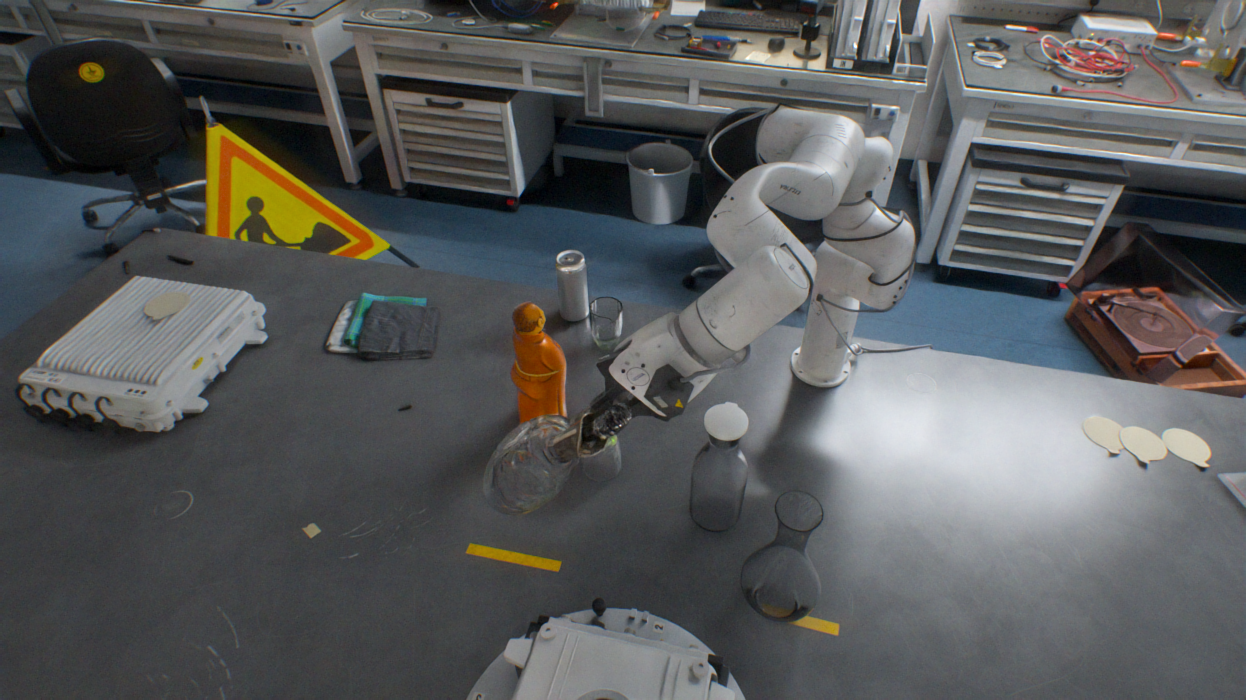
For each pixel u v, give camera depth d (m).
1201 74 2.750
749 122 2.283
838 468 1.345
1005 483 1.326
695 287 3.120
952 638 1.108
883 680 1.059
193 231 3.369
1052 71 2.783
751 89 2.865
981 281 3.188
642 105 3.804
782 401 1.469
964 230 2.964
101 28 3.361
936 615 1.135
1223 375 2.643
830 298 1.376
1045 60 2.866
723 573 1.182
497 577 1.170
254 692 1.032
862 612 1.136
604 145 3.690
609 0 2.842
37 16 3.373
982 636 1.111
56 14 3.362
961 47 2.954
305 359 1.536
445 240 3.349
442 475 1.318
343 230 2.910
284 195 2.720
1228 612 1.147
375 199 3.602
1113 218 3.288
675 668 0.952
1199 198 3.596
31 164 3.801
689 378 0.759
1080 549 1.227
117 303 1.508
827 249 1.341
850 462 1.356
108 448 1.351
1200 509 1.292
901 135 2.851
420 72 3.142
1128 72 2.790
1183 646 1.105
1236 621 1.136
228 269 1.764
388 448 1.362
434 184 3.506
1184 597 1.165
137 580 1.156
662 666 0.954
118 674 1.047
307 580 1.161
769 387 1.498
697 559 1.200
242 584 1.154
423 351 1.552
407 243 3.326
